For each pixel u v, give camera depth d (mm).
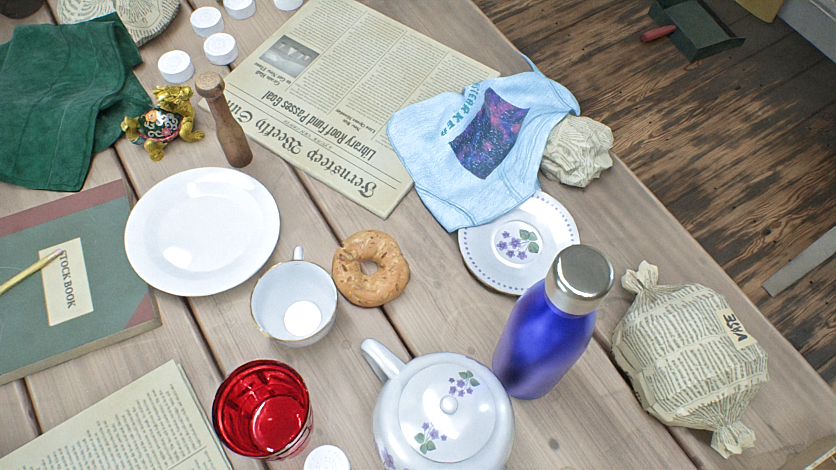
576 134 716
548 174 744
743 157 1754
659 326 561
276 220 700
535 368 515
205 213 708
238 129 702
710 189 1699
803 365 647
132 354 638
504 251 695
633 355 587
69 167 735
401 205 731
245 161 744
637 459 599
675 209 1666
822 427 616
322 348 646
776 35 1992
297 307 662
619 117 1813
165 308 663
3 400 613
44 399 614
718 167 1735
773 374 641
